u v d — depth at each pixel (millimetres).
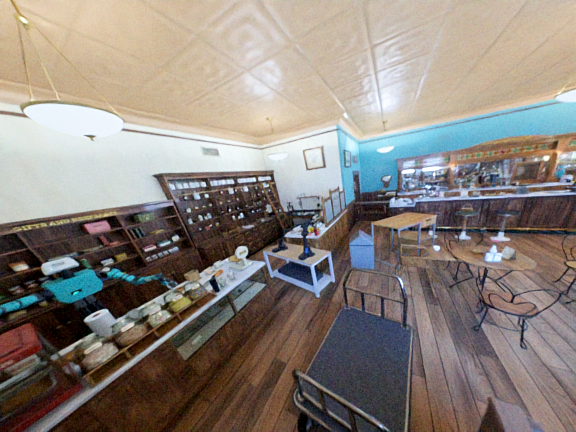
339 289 2609
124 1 1141
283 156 3673
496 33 1895
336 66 2121
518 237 3474
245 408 1355
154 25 1323
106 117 1118
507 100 4411
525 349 1508
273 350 1794
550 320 1731
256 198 5001
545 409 1148
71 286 1549
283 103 2938
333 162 4455
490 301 1543
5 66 1521
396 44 1865
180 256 2913
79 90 1956
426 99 3604
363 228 5237
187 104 2556
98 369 1063
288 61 1908
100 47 1443
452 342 1644
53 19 1188
